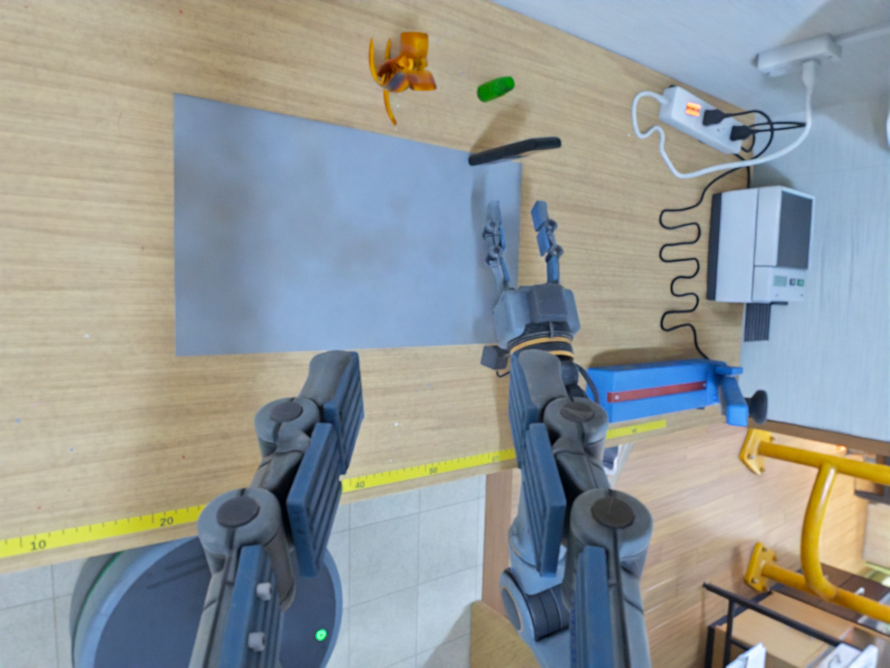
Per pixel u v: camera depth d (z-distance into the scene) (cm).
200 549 109.4
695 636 275.7
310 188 58.1
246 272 55.1
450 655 183.5
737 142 99.3
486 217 63.3
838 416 104.0
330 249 60.0
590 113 81.7
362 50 60.3
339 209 60.2
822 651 258.0
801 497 335.1
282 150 56.1
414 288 66.5
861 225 100.1
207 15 51.1
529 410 13.8
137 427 50.8
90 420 48.6
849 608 269.4
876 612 259.9
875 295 98.7
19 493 45.9
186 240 51.7
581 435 12.8
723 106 101.9
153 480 51.9
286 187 56.6
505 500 191.6
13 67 43.3
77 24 45.5
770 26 74.0
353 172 60.7
